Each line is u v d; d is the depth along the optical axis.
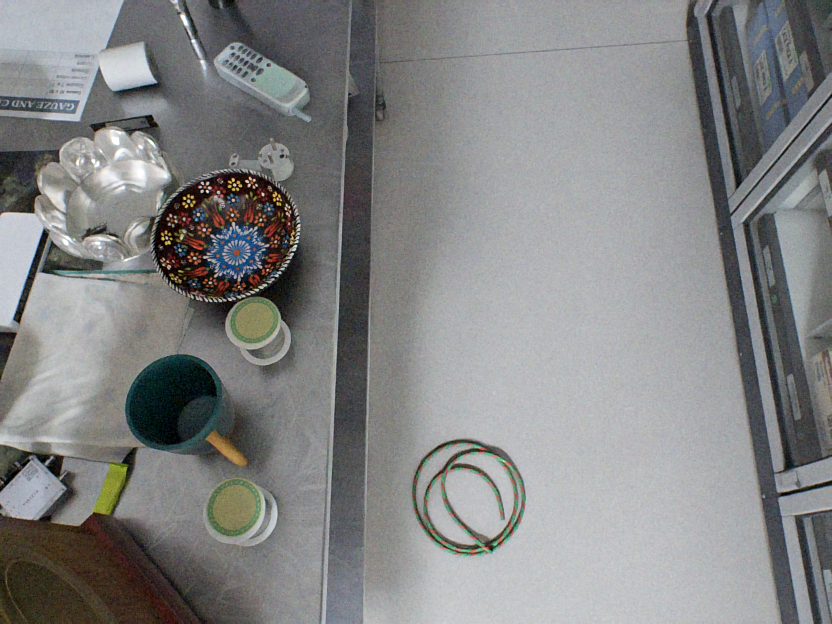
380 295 1.644
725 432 1.468
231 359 0.675
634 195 1.723
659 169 1.751
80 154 0.746
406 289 1.647
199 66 0.836
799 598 1.195
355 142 1.316
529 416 1.504
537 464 1.460
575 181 1.749
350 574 0.995
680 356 1.543
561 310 1.604
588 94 1.863
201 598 0.586
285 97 0.780
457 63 1.932
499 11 2.006
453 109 1.865
